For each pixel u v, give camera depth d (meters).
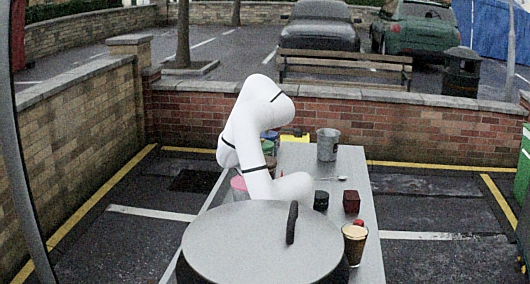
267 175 0.937
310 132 3.951
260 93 1.028
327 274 0.617
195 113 4.067
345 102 3.796
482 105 3.555
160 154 4.024
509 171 3.578
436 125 3.724
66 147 2.820
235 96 3.943
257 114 0.951
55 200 2.685
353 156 1.859
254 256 0.628
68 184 2.863
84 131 3.070
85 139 3.092
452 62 4.472
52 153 2.638
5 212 2.073
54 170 2.670
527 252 1.966
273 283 0.589
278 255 0.631
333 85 5.009
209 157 3.964
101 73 3.264
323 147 1.778
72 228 2.638
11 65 0.405
